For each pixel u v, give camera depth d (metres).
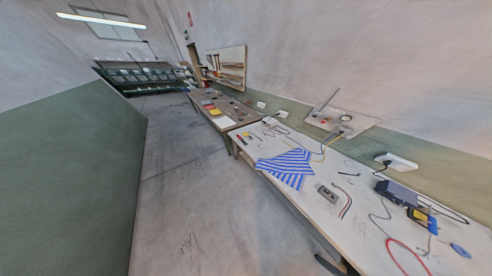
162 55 4.100
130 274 0.740
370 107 0.575
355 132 0.678
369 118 0.593
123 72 3.612
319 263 0.799
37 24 1.212
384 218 0.479
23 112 0.713
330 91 0.687
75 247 0.603
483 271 0.362
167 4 2.349
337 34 0.542
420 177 0.553
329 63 0.623
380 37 0.448
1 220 0.465
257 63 1.073
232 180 1.342
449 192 0.502
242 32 1.033
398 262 0.375
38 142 0.700
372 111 0.577
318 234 0.823
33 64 0.937
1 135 0.585
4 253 0.435
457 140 0.423
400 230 0.448
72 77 1.247
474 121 0.380
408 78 0.443
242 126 1.200
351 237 0.427
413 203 0.485
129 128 1.724
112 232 0.790
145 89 4.263
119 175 1.100
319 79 0.704
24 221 0.510
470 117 0.382
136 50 3.660
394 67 0.457
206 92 2.308
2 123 0.610
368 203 0.533
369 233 0.438
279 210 1.080
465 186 0.459
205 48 1.884
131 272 0.747
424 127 0.470
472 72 0.346
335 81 0.642
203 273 0.750
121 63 3.685
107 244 0.730
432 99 0.423
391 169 0.632
